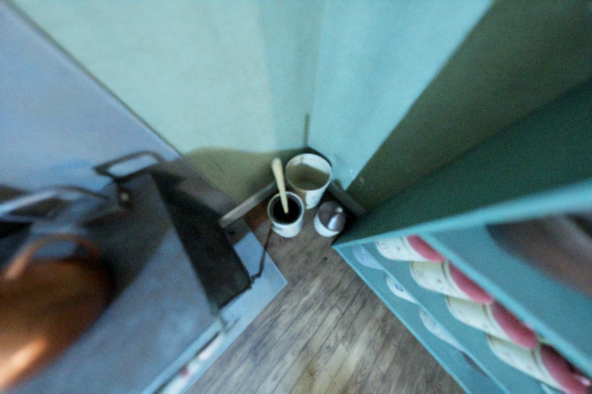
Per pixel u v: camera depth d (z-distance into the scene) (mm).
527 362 377
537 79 279
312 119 862
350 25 452
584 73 246
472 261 265
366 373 705
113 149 356
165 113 381
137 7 255
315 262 947
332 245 982
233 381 668
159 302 269
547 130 213
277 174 380
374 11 393
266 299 830
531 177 172
